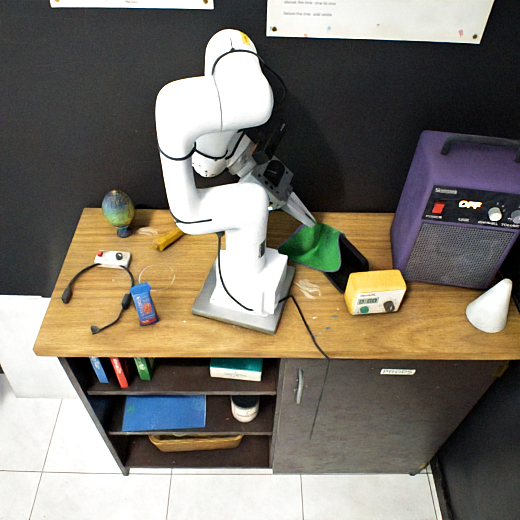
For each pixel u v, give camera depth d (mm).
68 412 1757
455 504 1474
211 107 672
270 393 1200
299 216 1019
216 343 960
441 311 1032
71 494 1564
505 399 1204
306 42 929
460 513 1436
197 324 989
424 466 1513
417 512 1558
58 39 918
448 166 889
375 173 1164
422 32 914
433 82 992
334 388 1116
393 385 1107
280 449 1392
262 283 953
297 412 1210
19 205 1230
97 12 883
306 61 957
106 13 885
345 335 982
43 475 1601
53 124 1057
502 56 950
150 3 871
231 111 683
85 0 864
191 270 1089
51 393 1767
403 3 874
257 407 1368
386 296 976
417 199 938
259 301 957
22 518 1506
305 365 1037
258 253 914
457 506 1459
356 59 955
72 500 1551
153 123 1057
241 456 1573
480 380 1094
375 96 1014
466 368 1052
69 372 1086
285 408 1192
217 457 1568
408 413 1219
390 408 1197
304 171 1157
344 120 1056
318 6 878
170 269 1090
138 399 1426
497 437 1236
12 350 1622
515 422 1153
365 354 964
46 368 1681
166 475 1618
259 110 696
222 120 689
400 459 1463
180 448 1547
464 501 1413
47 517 1512
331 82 990
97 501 1553
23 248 1349
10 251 1357
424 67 968
